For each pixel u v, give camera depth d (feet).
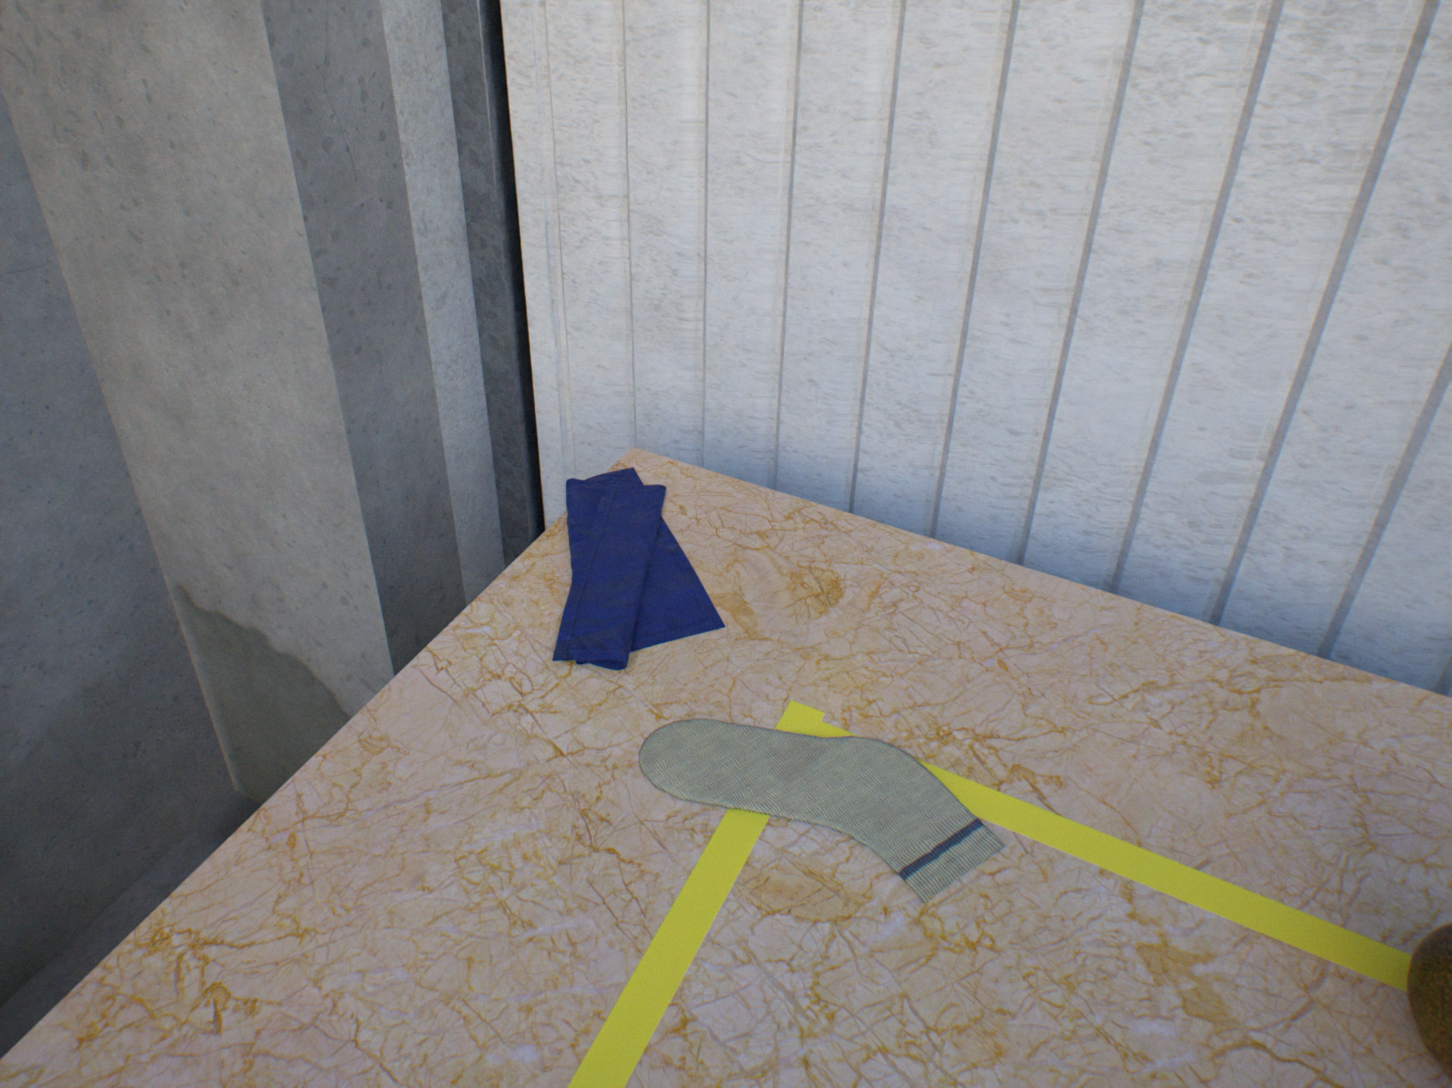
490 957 2.138
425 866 2.312
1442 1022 1.847
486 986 2.088
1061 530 3.625
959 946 2.145
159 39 3.439
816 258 3.602
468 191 4.149
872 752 2.539
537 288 4.297
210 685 5.593
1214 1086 1.918
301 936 2.181
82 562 4.832
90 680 5.033
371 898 2.250
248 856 2.339
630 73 3.624
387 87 3.678
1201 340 3.101
